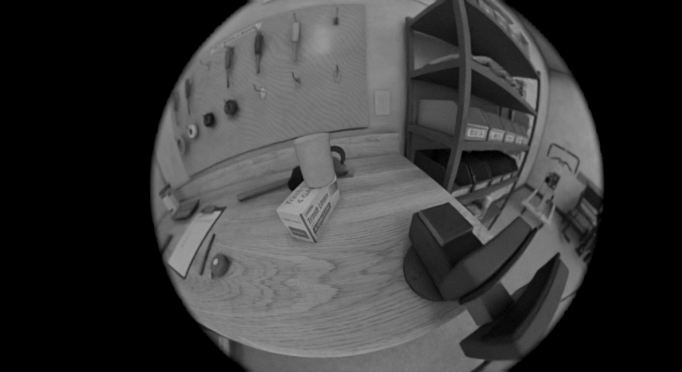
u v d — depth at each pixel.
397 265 0.199
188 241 0.132
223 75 0.200
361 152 0.595
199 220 0.217
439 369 0.259
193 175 0.326
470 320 0.519
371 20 0.293
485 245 0.080
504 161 0.653
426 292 0.145
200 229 0.189
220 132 0.329
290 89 0.382
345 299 0.151
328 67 0.381
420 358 0.366
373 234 0.256
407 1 0.228
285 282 0.159
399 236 0.250
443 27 0.259
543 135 1.231
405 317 0.127
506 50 0.224
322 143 0.214
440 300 0.134
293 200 0.220
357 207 0.324
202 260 0.116
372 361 0.375
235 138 0.381
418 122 0.571
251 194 0.340
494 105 0.679
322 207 0.262
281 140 0.478
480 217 0.770
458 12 0.112
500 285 0.086
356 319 0.126
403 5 0.246
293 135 0.487
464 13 0.107
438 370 0.253
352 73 0.421
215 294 0.082
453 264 0.118
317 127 0.504
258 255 0.191
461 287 0.071
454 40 0.337
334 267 0.195
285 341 0.077
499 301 0.071
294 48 0.270
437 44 0.401
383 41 0.369
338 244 0.235
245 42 0.163
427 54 0.433
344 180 0.434
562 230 0.752
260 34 0.165
